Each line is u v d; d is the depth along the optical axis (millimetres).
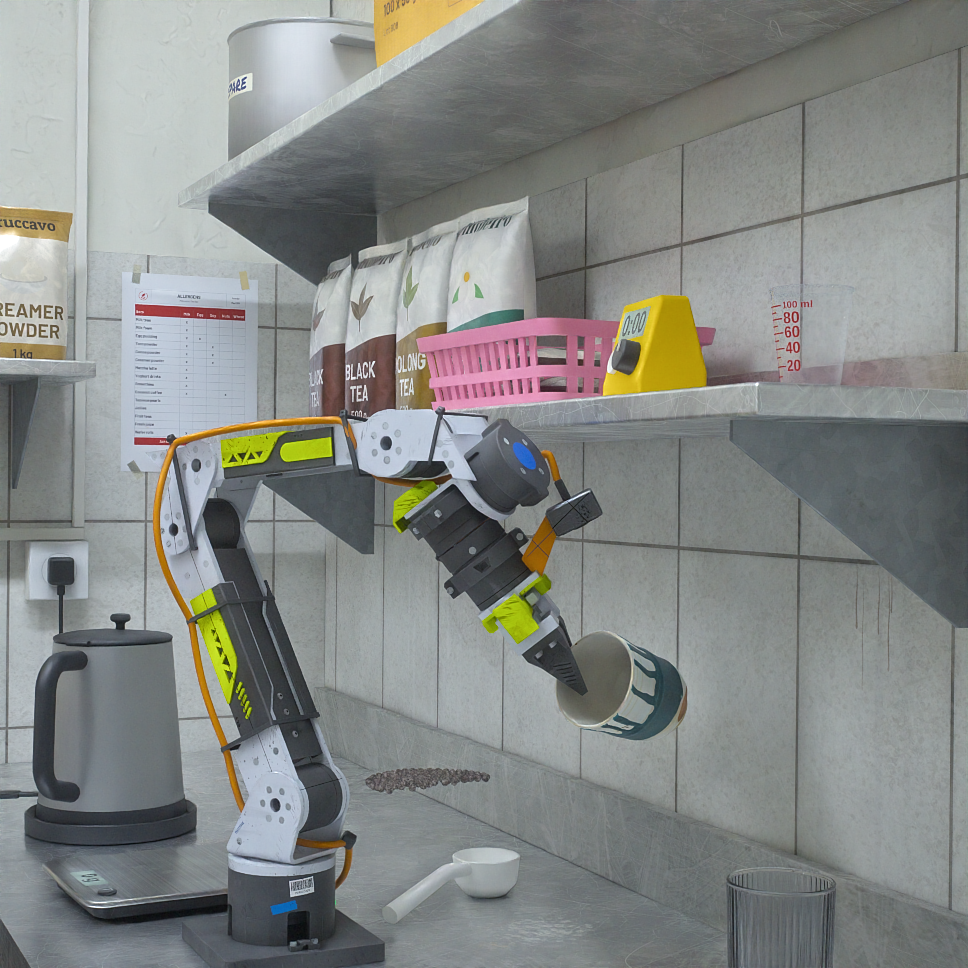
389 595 2321
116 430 2430
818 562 1409
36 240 2263
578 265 1811
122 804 1853
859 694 1356
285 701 1435
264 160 1964
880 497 1183
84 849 1817
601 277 1763
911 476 1195
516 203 1743
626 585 1709
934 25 1288
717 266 1556
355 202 2253
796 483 1152
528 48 1447
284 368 2538
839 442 1168
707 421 1172
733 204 1532
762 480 1486
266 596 1474
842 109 1383
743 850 1474
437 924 1522
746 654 1507
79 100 2386
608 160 1765
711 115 1581
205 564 1447
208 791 2163
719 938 1485
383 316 2025
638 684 1279
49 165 2393
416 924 1522
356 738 2381
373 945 1397
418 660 2222
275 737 1403
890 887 1318
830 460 1165
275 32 2039
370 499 2363
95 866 1636
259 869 1391
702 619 1575
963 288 1245
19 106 2374
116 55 2433
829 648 1394
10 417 2365
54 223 2289
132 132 2443
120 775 1855
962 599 1216
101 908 1516
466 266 1766
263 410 2525
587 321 1416
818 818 1406
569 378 1421
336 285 2172
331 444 1365
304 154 1926
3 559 2362
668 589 1633
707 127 1587
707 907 1527
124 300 2431
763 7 1316
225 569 1456
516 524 1949
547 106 1669
